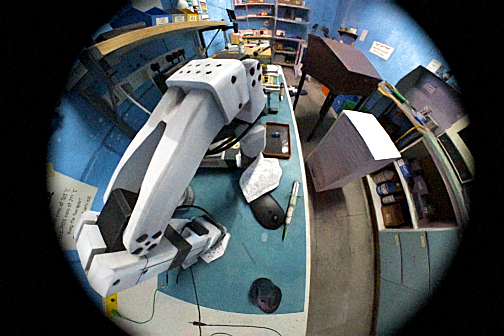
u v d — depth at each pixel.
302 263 0.216
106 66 0.076
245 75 0.058
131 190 0.054
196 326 0.128
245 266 0.214
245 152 0.150
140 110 0.319
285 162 0.336
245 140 0.123
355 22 0.971
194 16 0.226
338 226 0.923
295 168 0.328
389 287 0.437
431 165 0.525
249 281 0.197
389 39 0.606
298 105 1.731
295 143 0.370
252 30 1.805
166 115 0.054
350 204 1.017
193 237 0.107
